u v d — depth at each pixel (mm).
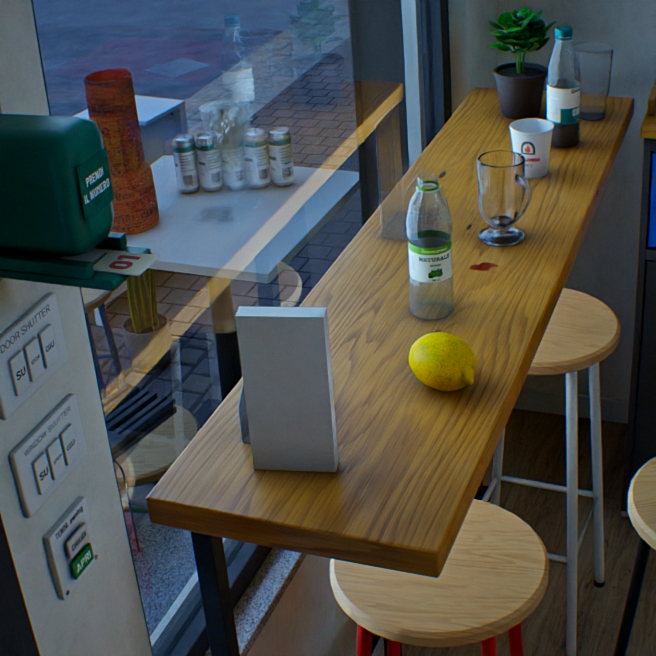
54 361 1210
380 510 1358
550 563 2815
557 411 3367
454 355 1528
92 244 1048
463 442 1463
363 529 1330
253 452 1434
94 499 1342
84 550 1298
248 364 1375
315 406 1388
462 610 1631
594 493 2589
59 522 1265
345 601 1671
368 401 1561
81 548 1305
